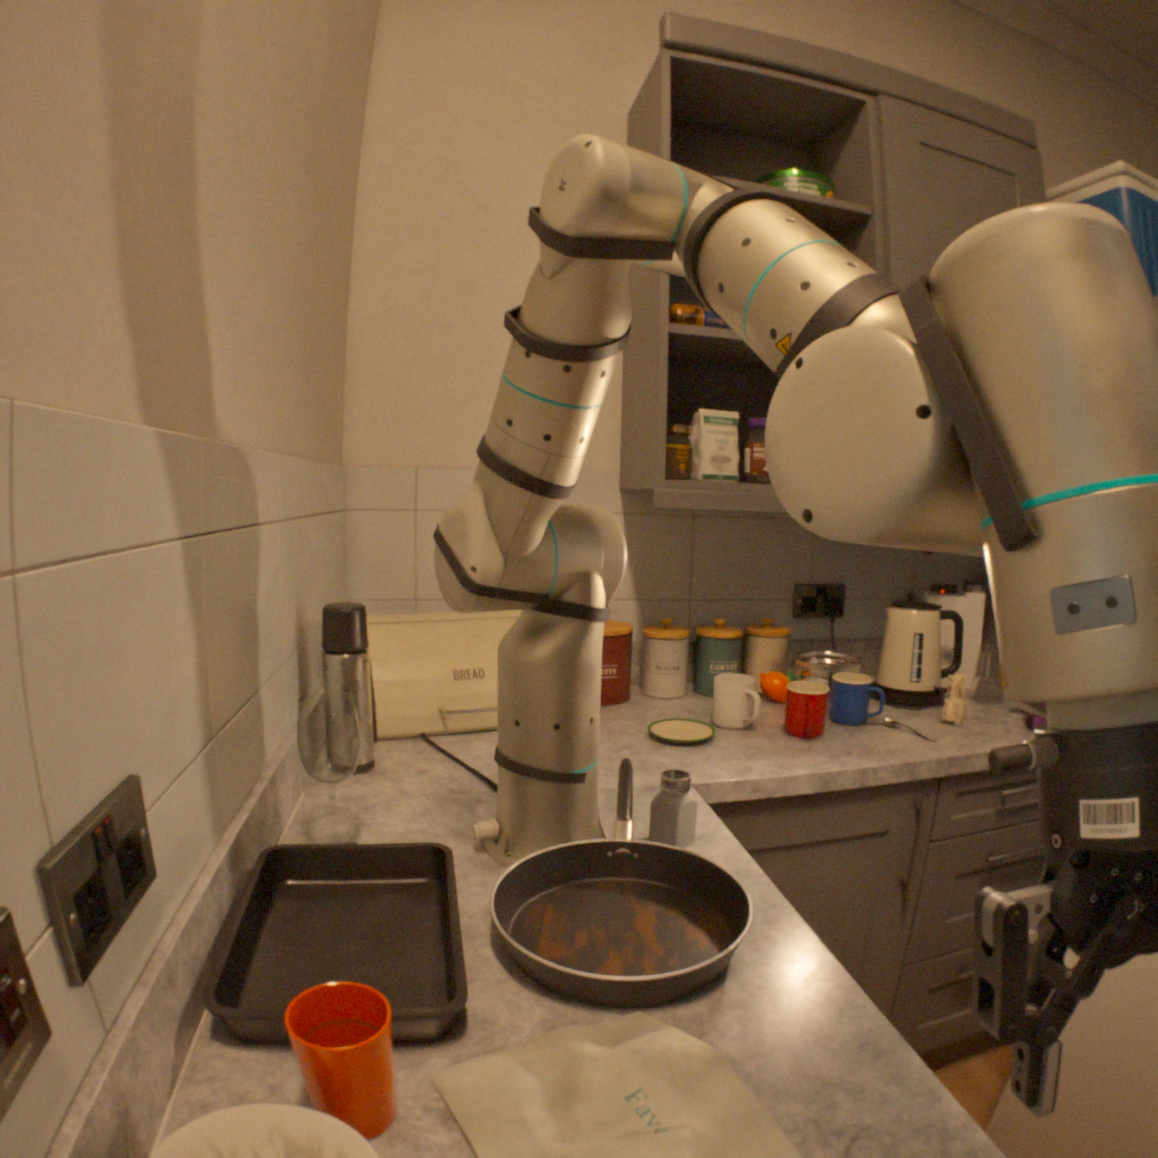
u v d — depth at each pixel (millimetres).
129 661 459
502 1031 533
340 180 1222
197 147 517
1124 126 1792
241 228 681
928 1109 421
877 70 1279
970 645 1639
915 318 276
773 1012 558
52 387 348
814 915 1210
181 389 565
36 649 332
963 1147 376
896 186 1320
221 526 679
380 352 1495
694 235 509
